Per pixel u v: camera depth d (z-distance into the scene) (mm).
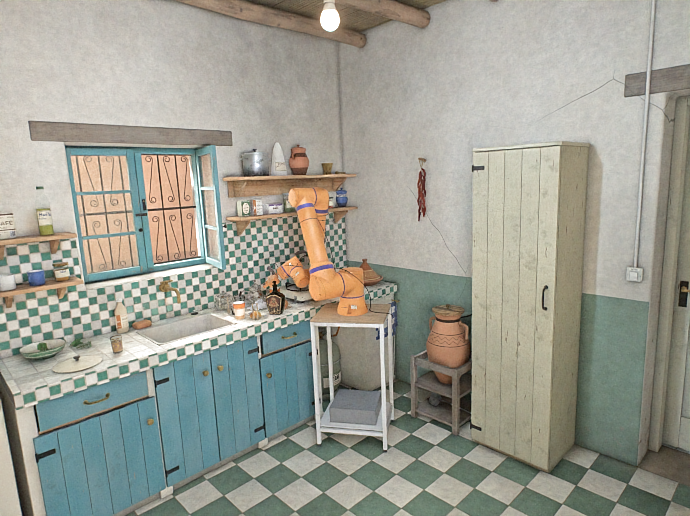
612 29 2416
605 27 2438
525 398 2637
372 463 2784
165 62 2881
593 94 2526
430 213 3431
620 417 2675
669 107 2367
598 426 2774
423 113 3345
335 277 2809
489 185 2601
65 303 2605
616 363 2648
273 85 3456
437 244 3428
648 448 2810
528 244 2487
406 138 3490
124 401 2323
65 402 2133
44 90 2449
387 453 2878
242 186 3197
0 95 2322
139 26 2754
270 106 3455
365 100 3729
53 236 2386
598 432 2779
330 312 2974
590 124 2559
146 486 2446
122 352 2433
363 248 4001
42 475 2095
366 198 3884
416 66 3328
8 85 2340
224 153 3225
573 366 2741
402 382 3871
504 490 2497
